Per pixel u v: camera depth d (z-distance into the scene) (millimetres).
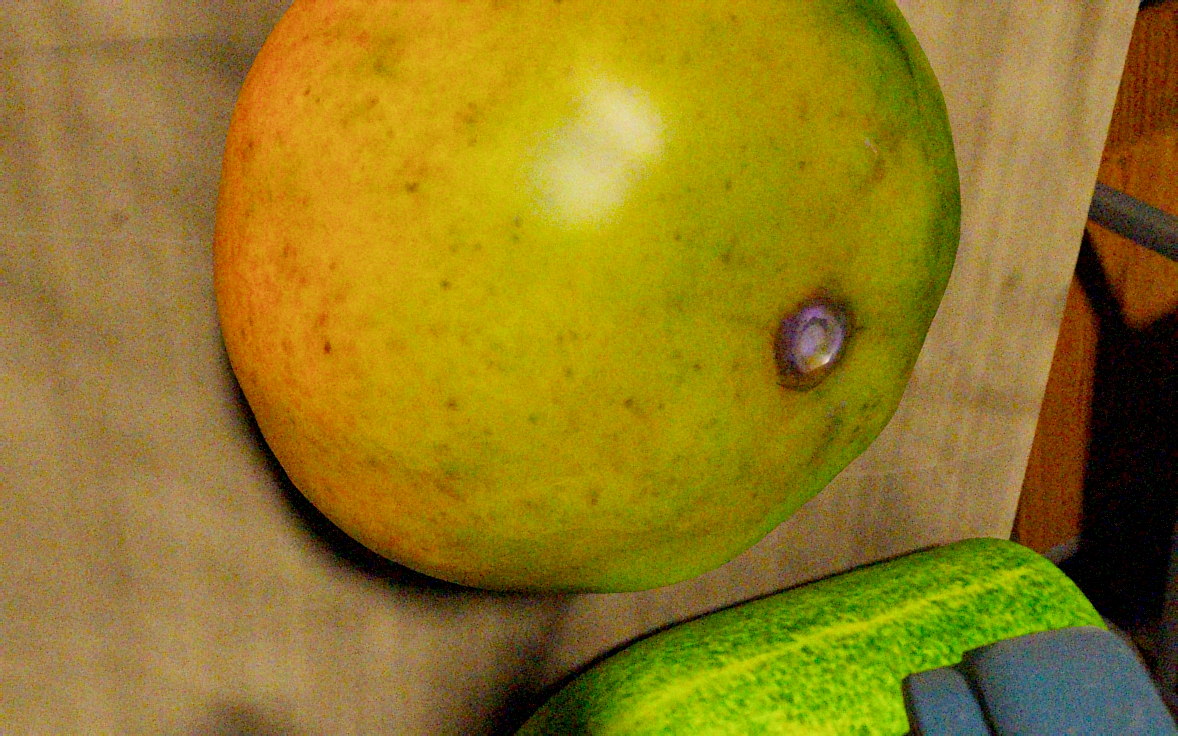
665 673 194
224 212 125
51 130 143
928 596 212
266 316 118
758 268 115
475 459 115
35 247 148
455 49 110
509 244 108
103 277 153
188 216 154
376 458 118
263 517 178
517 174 108
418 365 111
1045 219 227
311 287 114
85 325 154
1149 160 1163
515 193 108
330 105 113
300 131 114
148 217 152
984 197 218
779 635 201
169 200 153
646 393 113
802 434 126
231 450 171
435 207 109
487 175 108
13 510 160
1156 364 1308
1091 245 1177
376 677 200
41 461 159
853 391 128
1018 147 216
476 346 110
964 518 255
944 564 222
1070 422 1282
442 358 111
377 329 112
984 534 260
